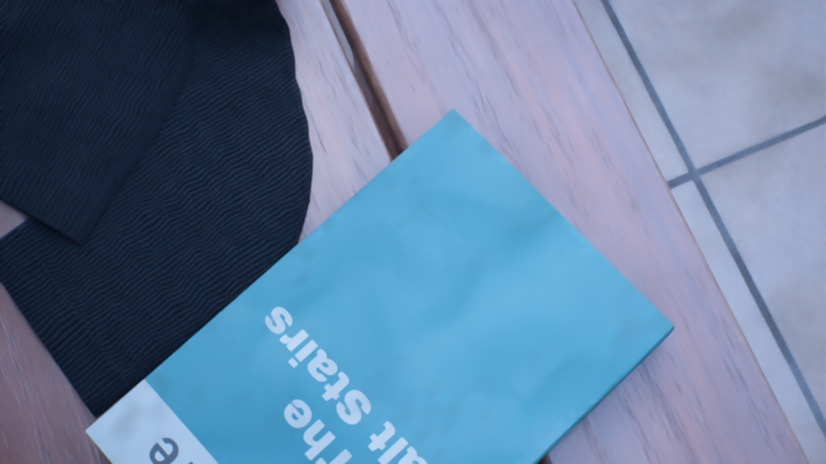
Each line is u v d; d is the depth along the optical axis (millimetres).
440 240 520
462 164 530
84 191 547
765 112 1014
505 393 502
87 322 532
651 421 524
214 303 535
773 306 968
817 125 1011
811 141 1007
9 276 539
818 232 985
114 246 542
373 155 557
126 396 501
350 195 552
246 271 539
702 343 533
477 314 511
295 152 555
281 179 551
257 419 499
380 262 517
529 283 515
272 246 542
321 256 518
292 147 556
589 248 519
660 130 1010
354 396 501
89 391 524
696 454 520
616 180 554
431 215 523
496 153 531
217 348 507
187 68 564
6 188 547
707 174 999
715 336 534
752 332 962
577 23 576
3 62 567
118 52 566
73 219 543
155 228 545
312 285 514
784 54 1029
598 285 514
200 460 494
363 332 509
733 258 979
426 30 575
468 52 572
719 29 1036
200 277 538
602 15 1039
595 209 550
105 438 496
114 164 550
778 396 948
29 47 569
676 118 1013
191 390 502
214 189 550
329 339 508
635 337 508
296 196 549
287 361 505
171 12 566
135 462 494
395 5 579
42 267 540
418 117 563
